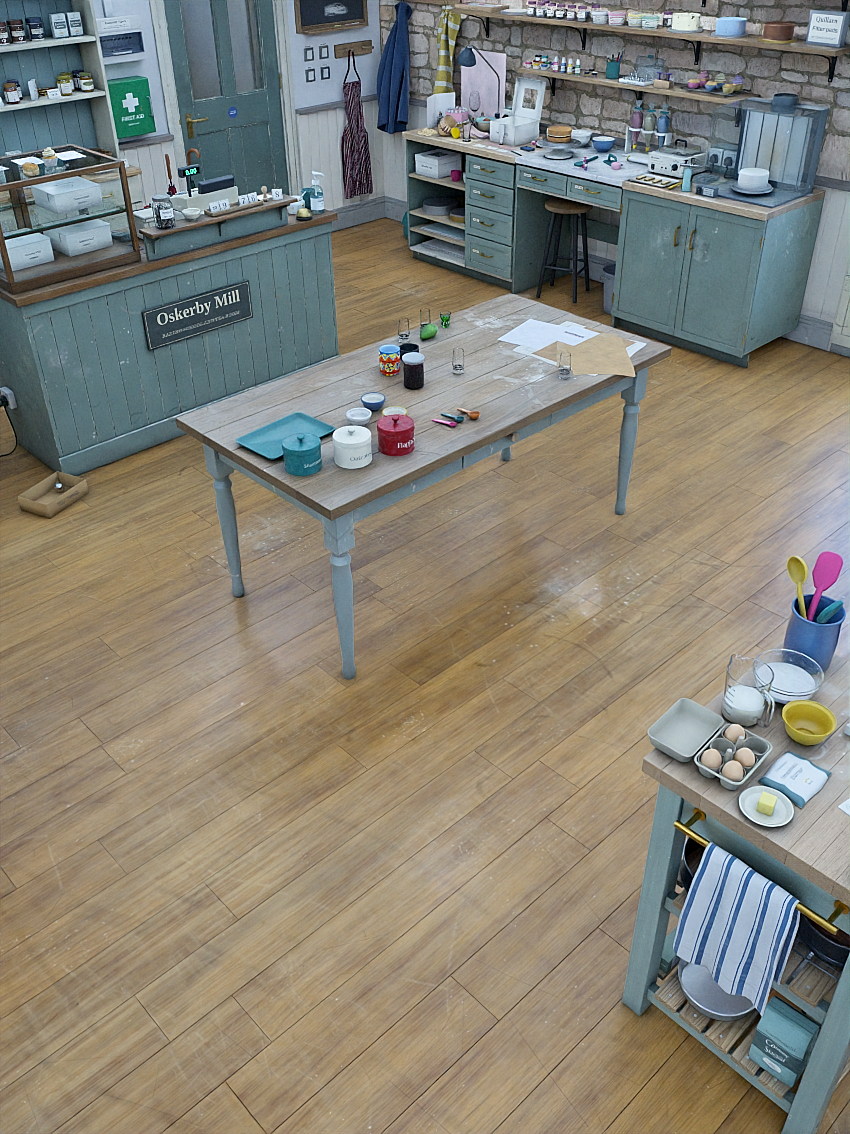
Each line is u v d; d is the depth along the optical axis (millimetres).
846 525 4486
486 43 7058
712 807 2028
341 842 3083
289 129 7534
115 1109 2433
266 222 5126
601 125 6653
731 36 5555
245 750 3408
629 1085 2461
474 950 2771
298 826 3137
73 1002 2663
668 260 5882
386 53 7564
